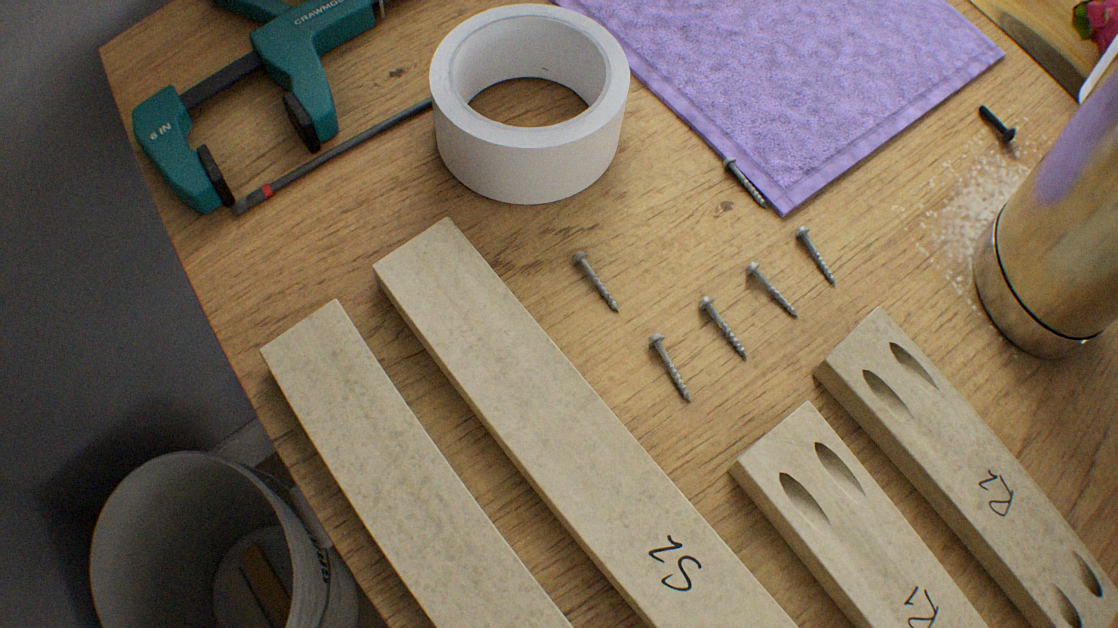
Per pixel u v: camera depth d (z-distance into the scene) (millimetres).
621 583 290
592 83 397
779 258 380
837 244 386
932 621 283
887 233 391
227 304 355
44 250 569
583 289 367
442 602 283
